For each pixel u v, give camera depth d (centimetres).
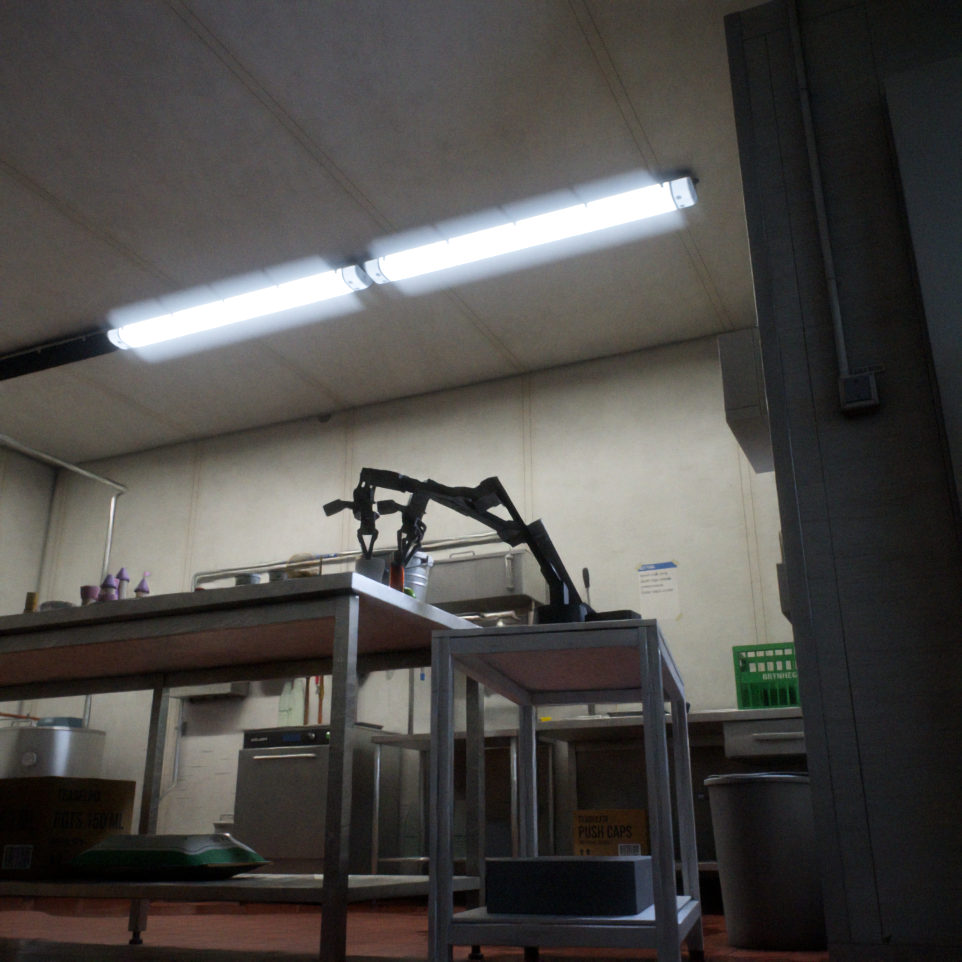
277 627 264.8
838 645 211.3
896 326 227.3
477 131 393.7
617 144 401.5
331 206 439.7
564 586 232.2
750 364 260.7
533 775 284.7
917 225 223.9
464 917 195.3
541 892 203.5
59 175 418.3
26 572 705.3
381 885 221.7
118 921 393.9
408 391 620.9
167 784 613.4
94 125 389.3
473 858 268.5
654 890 186.5
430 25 342.5
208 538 661.3
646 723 196.9
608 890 200.5
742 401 258.4
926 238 222.1
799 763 454.5
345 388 616.3
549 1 332.9
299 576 241.0
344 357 576.9
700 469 532.5
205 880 250.4
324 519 626.3
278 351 569.4
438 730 207.3
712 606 507.0
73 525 718.3
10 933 343.9
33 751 576.4
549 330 547.6
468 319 535.6
